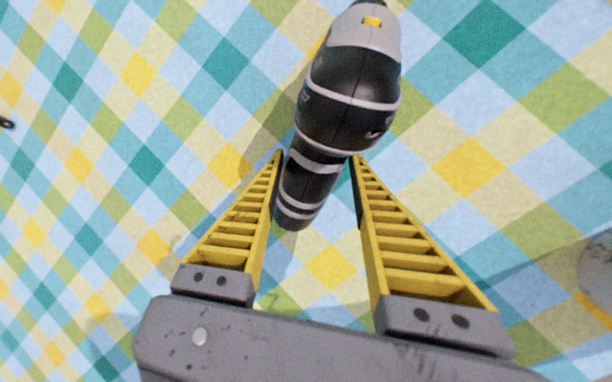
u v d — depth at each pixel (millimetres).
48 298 407
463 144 215
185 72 278
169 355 85
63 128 341
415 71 217
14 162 380
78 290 384
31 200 382
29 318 430
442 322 86
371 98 104
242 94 264
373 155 237
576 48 186
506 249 218
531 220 210
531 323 222
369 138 114
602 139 190
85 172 343
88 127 329
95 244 358
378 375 72
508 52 198
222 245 137
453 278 98
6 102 365
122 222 338
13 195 392
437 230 231
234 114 269
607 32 180
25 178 378
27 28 332
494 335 81
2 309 449
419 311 90
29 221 391
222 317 92
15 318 442
